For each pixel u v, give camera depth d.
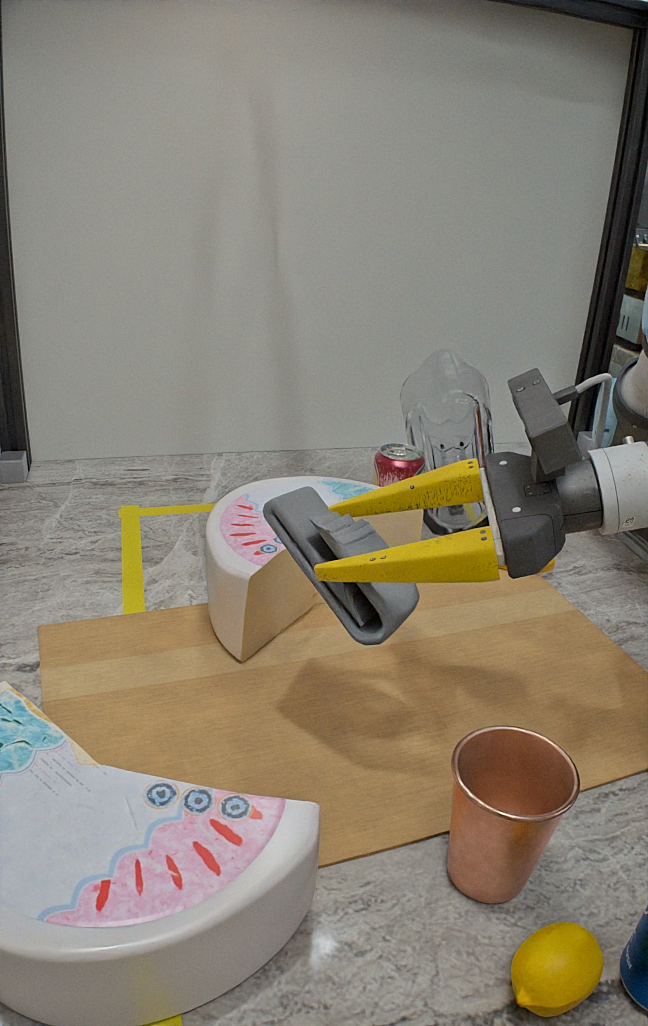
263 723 0.661
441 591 0.877
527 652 0.778
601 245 1.210
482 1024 0.427
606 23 1.036
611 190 1.166
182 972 0.389
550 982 0.410
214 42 0.942
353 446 1.278
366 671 0.736
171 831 0.426
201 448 1.213
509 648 0.783
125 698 0.677
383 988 0.449
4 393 1.058
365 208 1.098
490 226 1.156
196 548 0.941
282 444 1.244
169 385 1.152
